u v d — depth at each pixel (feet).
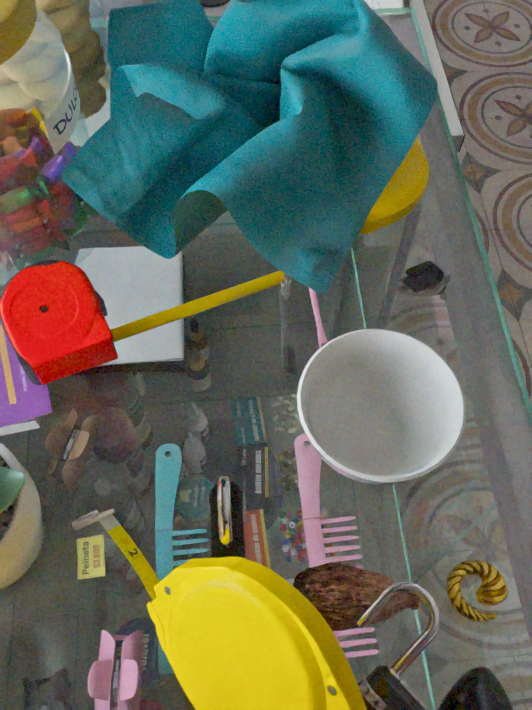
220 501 1.093
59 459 2.297
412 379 1.457
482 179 6.100
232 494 1.219
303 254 1.554
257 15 1.532
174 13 1.799
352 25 1.540
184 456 3.130
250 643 1.057
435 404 1.422
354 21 1.524
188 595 1.127
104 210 1.546
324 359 1.407
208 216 1.648
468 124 6.428
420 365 1.429
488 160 6.211
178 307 1.490
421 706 1.123
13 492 1.148
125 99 1.680
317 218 1.585
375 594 1.216
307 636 1.002
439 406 1.412
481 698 1.124
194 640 1.137
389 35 1.454
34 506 1.218
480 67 6.812
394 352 1.444
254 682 1.066
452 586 1.291
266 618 1.027
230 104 1.547
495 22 7.150
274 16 1.522
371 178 1.649
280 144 1.430
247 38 1.595
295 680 1.012
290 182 1.488
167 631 1.200
